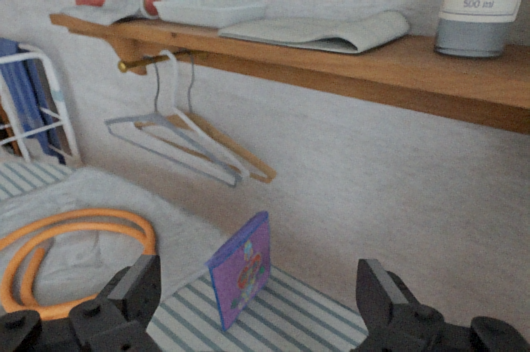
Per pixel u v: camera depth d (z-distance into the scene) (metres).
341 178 0.642
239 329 0.459
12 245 0.599
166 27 0.550
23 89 1.191
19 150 1.871
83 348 0.091
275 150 0.718
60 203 0.705
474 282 0.560
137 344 0.084
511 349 0.094
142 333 0.088
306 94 0.618
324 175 0.664
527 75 0.295
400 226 0.604
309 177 0.690
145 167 1.096
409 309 0.111
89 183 0.762
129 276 0.128
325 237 0.727
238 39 0.453
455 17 0.338
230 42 0.453
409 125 0.526
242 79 0.698
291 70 0.595
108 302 0.110
